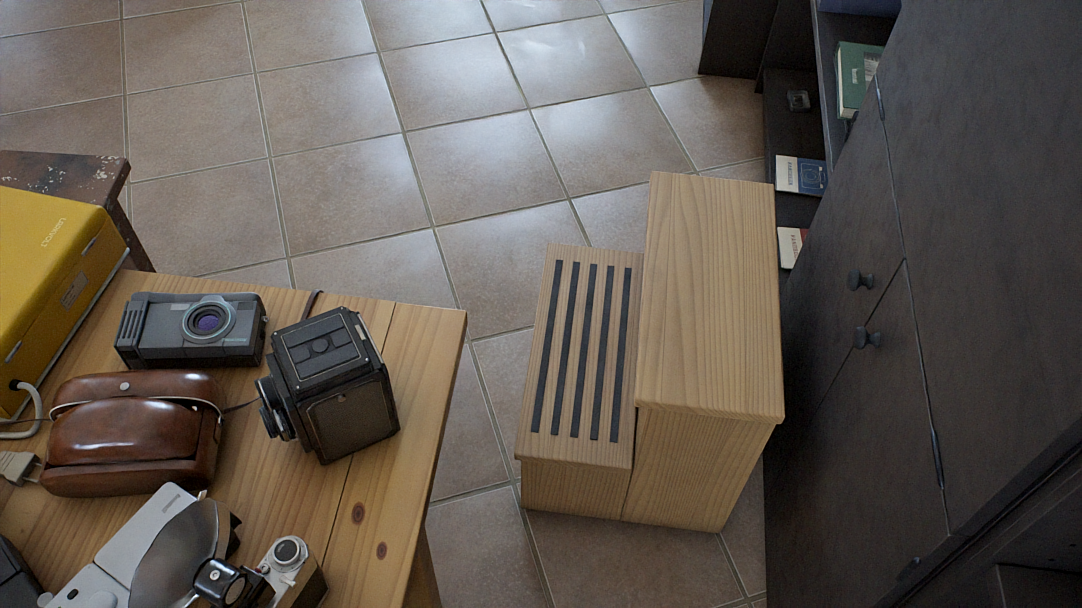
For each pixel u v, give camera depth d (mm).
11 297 987
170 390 937
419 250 1798
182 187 1883
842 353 1089
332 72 2125
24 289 994
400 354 1071
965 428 724
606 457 1286
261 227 1822
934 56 894
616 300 1459
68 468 900
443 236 1823
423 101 2072
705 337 1175
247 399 1027
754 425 1151
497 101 2079
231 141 1972
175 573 694
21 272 1008
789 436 1305
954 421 746
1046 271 624
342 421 921
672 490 1341
